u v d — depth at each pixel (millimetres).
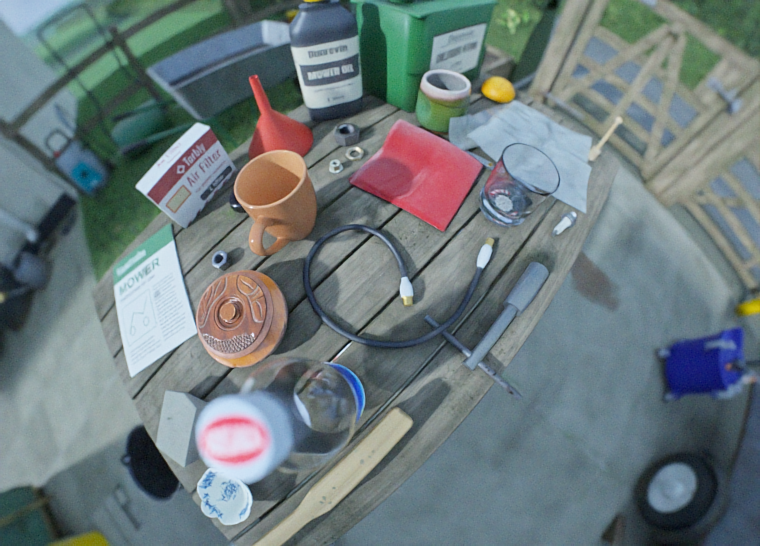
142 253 342
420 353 301
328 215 363
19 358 909
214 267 337
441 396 284
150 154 1425
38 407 817
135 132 1257
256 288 272
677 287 1125
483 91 462
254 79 283
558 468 850
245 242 350
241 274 279
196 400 256
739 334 611
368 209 366
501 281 331
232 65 818
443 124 391
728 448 737
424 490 847
